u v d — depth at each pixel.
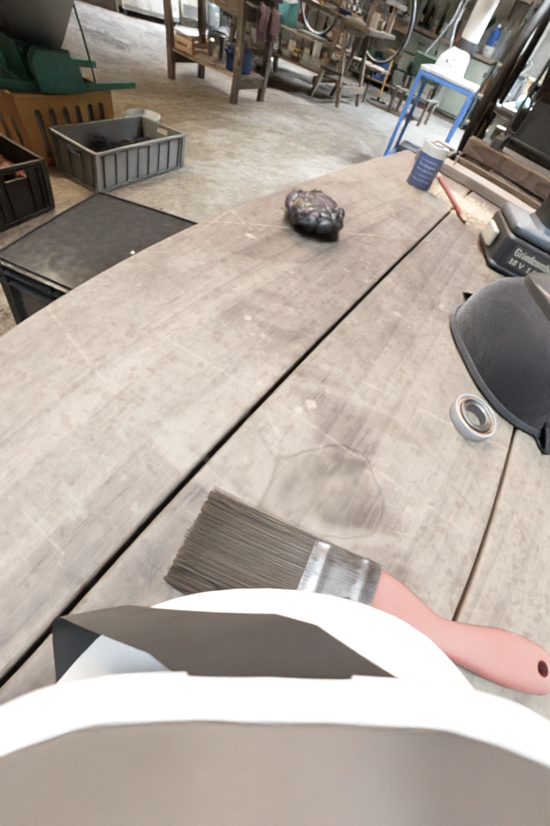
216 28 5.023
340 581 0.138
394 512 0.175
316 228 0.272
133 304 0.206
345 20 3.188
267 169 2.170
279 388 0.199
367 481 0.181
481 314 0.238
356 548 0.161
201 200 1.767
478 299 0.245
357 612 0.059
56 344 0.179
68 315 0.191
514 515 0.191
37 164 1.296
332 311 0.242
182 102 2.729
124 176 1.673
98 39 3.206
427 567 0.164
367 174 0.413
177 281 0.224
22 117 1.479
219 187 1.888
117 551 0.139
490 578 0.167
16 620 0.112
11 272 0.718
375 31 3.207
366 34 3.301
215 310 0.217
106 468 0.153
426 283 0.294
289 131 2.786
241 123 2.666
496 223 0.347
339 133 3.106
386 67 5.324
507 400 0.223
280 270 0.253
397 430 0.202
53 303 0.193
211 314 0.215
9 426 0.150
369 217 0.337
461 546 0.173
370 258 0.292
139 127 1.867
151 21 4.266
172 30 2.820
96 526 0.139
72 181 1.658
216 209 1.742
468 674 0.139
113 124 1.731
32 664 0.107
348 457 0.185
